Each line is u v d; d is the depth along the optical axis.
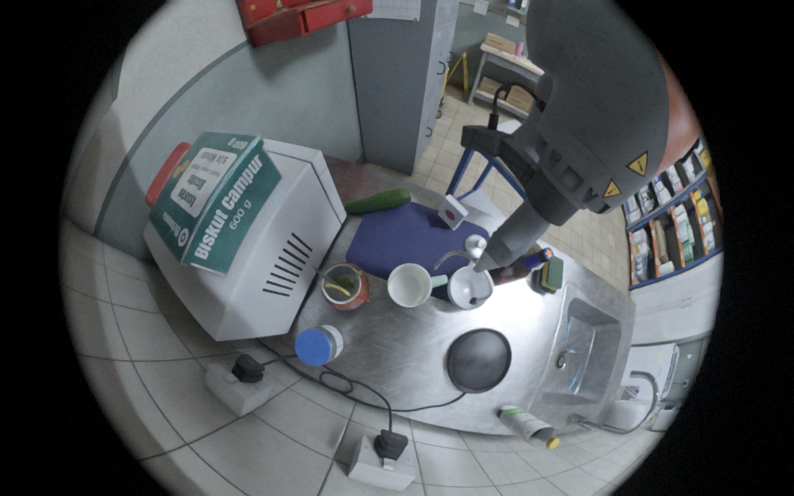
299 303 0.466
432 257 0.530
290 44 0.465
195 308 0.221
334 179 0.610
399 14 0.506
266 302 0.324
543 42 0.054
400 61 0.776
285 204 0.287
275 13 0.241
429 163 1.752
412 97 0.981
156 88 0.141
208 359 0.246
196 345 0.253
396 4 0.452
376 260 0.527
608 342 0.477
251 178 0.227
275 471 0.108
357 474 0.152
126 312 0.124
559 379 0.539
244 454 0.108
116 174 0.137
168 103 0.212
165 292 0.306
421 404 0.411
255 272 0.271
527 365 0.432
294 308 0.447
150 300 0.223
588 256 1.481
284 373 0.393
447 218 0.540
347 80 0.937
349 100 1.076
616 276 1.401
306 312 0.484
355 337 0.467
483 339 0.449
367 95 1.069
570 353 0.572
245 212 0.241
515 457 0.241
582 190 0.094
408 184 0.604
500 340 0.446
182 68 0.179
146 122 0.173
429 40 0.610
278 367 0.405
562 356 0.572
